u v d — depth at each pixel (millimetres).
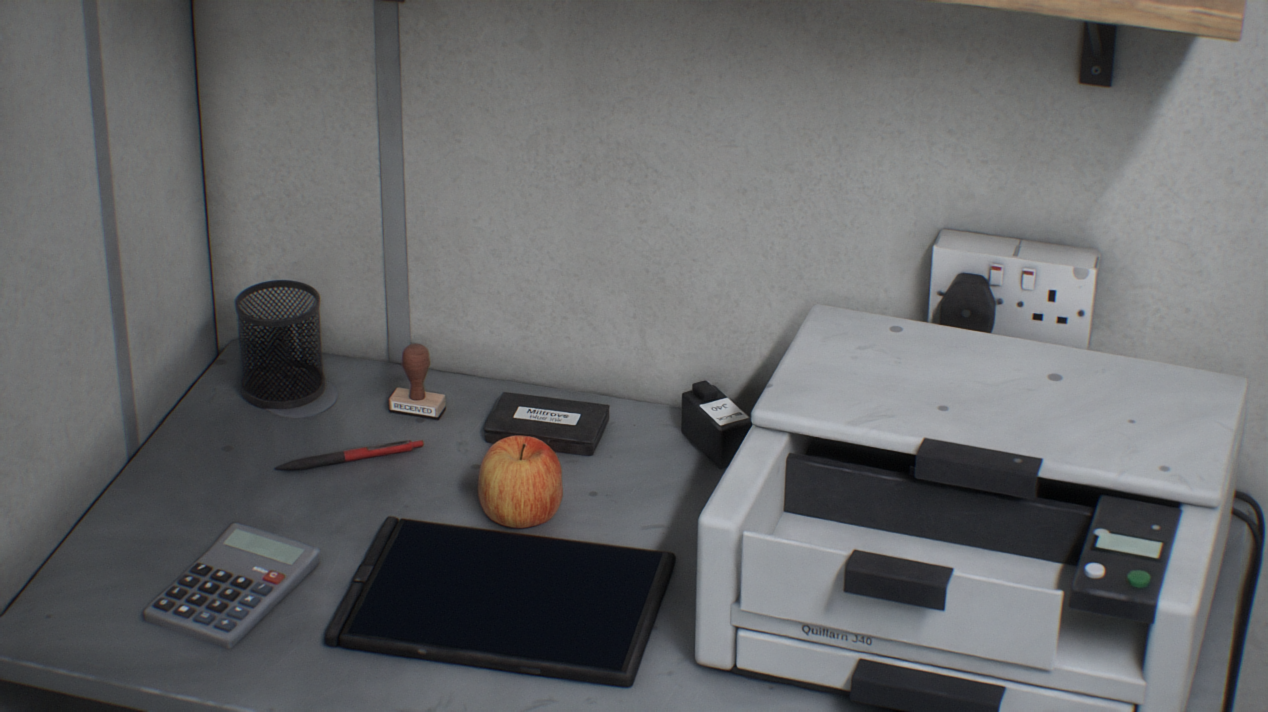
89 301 2228
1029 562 2053
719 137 2267
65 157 2140
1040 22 2131
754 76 2229
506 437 2229
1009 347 2174
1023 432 2051
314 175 2402
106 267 2253
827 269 2303
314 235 2435
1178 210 2180
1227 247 2184
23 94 2046
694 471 2310
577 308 2395
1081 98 2154
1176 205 2178
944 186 2231
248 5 2331
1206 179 2158
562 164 2324
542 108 2301
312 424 2372
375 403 2407
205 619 2070
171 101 2337
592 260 2365
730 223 2307
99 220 2225
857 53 2191
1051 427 2058
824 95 2219
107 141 2213
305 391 2394
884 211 2259
